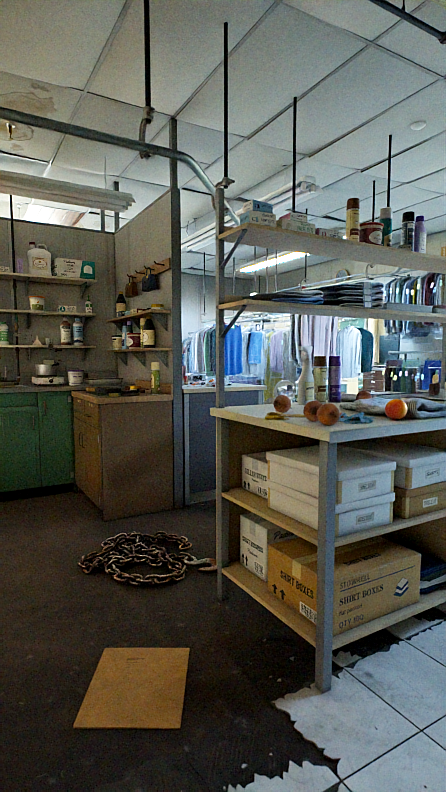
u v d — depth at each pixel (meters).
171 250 3.252
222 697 1.526
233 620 1.971
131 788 1.208
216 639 1.844
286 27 2.312
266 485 1.969
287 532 2.008
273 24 2.295
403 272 6.264
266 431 2.226
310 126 3.265
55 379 3.778
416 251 2.485
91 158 3.797
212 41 2.385
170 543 2.790
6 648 1.783
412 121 3.200
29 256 3.844
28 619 1.980
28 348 4.047
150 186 4.459
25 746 1.333
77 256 4.210
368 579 1.656
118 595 2.180
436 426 1.680
